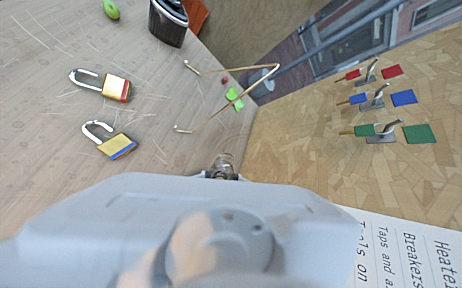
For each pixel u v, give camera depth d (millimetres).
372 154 195
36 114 158
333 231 56
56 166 166
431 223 128
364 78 262
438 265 113
